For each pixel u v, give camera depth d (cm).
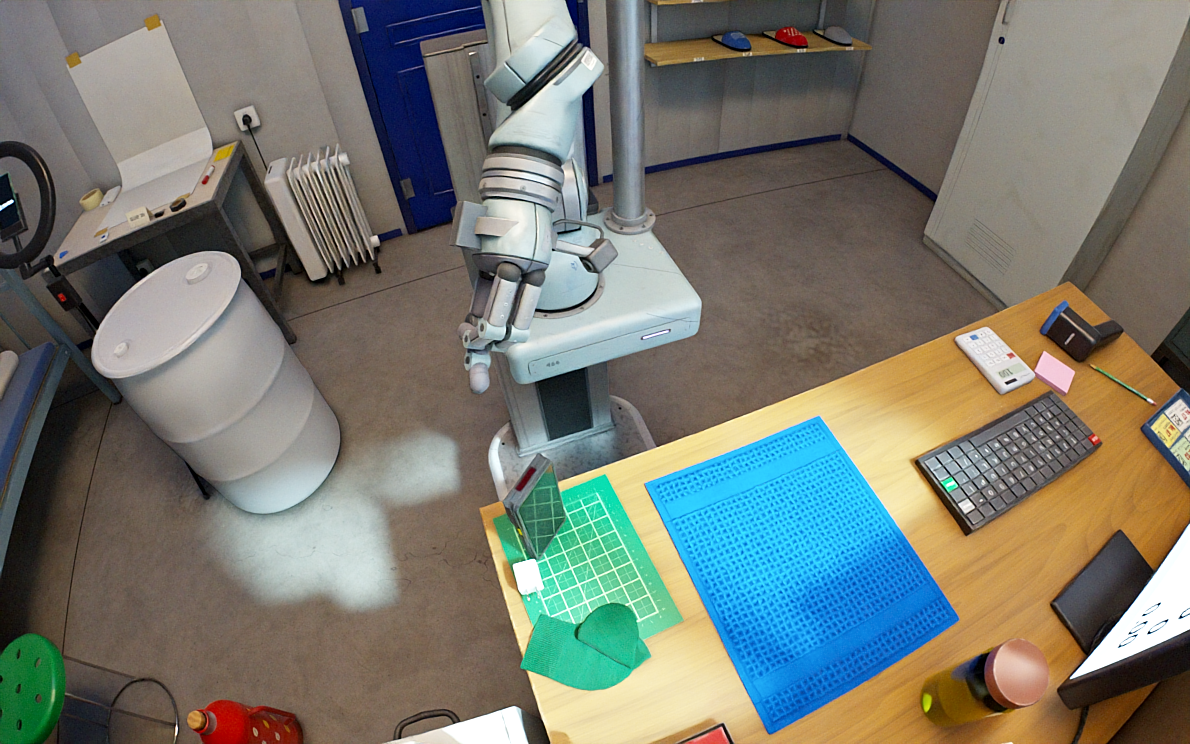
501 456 139.0
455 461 166.8
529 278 36.0
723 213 252.6
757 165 284.8
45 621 121.6
